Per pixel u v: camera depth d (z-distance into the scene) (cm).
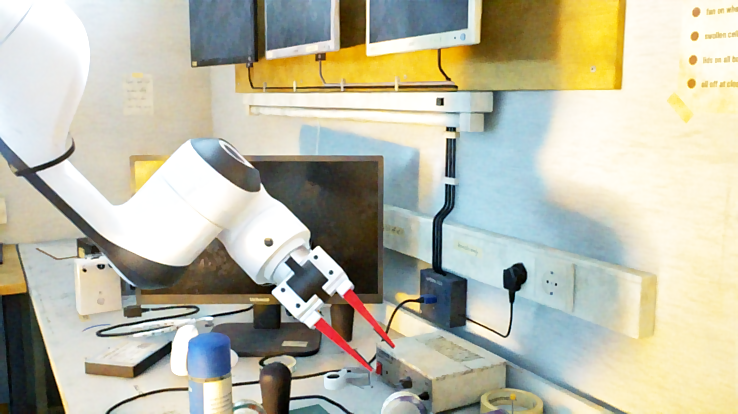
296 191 142.6
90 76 258.6
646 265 102.6
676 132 96.7
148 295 145.0
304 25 162.6
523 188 124.5
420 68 146.9
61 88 63.9
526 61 119.0
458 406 118.3
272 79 218.8
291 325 158.6
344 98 166.2
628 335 102.3
